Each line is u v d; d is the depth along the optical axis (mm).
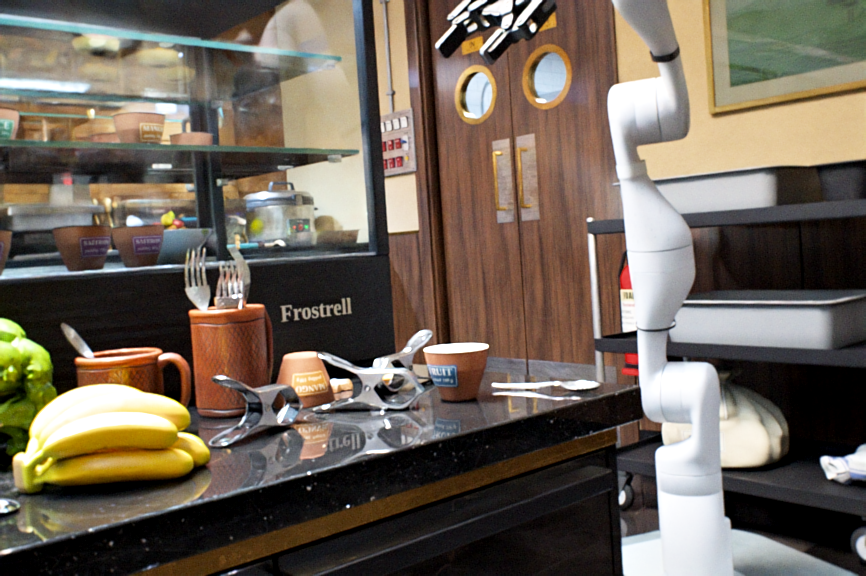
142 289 1054
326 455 757
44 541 569
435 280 4049
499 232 3774
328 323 1230
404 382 1074
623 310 3042
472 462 820
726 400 2455
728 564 1273
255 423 879
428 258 4052
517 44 3625
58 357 986
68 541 577
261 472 712
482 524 820
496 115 3743
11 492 700
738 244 2867
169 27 1588
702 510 1242
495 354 3840
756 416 2414
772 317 2253
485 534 822
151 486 690
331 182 4646
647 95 1187
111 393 774
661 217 1214
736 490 2268
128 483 704
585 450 967
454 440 806
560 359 3555
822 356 2073
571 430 915
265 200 4358
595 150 3354
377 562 738
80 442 668
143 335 1051
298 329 1197
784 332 2237
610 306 3346
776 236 2766
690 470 1242
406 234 4175
